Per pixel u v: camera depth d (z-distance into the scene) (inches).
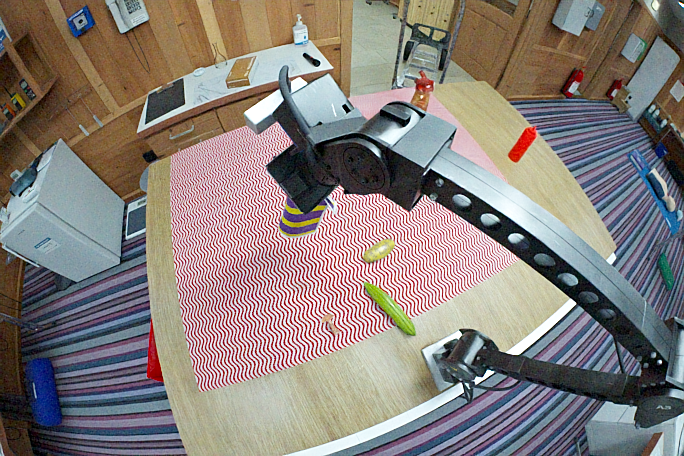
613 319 4.89
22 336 44.69
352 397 22.24
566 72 78.68
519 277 27.08
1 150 26.28
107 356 47.31
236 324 25.32
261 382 22.81
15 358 37.82
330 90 9.17
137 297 54.91
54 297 52.93
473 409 43.82
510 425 40.95
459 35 90.12
